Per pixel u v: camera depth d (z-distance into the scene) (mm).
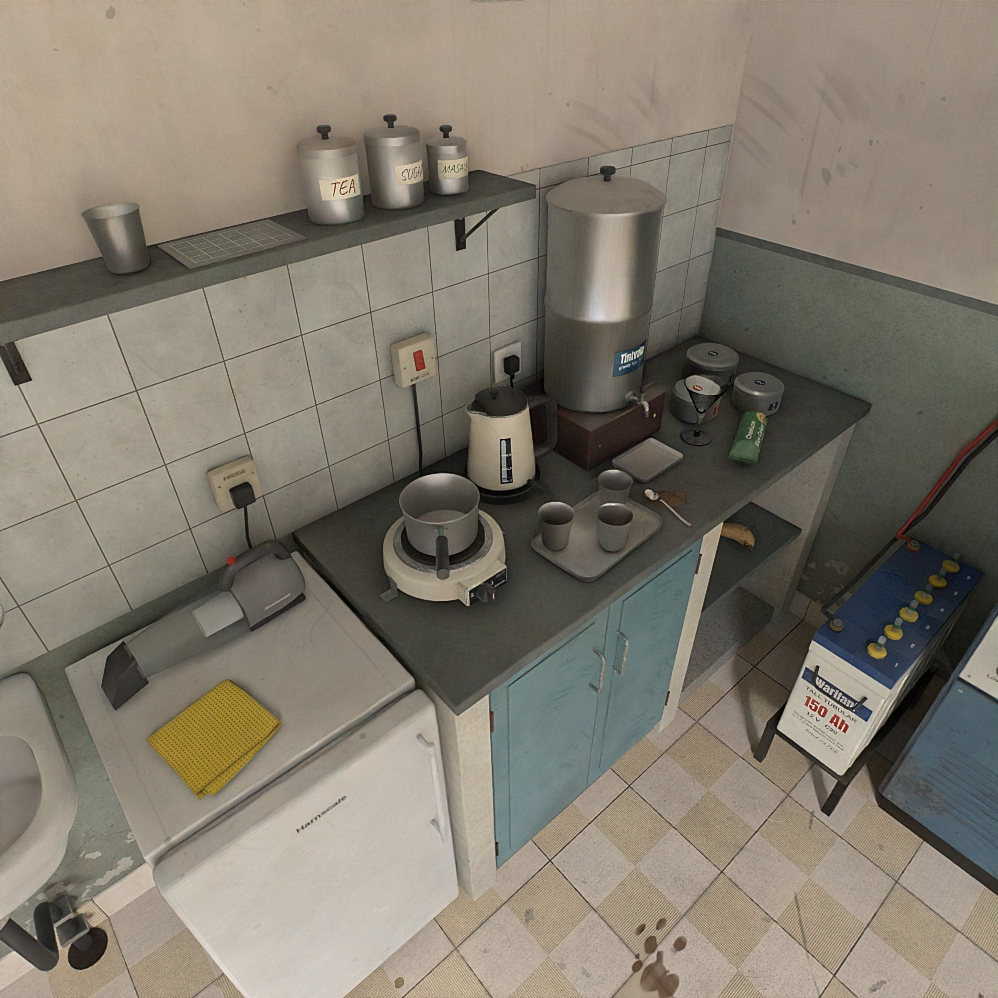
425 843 1361
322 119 1102
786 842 1743
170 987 1512
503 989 1502
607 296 1405
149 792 1019
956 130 1439
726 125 1788
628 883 1674
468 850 1477
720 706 2069
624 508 1378
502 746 1338
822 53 1575
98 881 1562
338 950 1331
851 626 1590
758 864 1702
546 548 1399
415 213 1112
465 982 1514
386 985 1512
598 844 1752
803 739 1759
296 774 1044
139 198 983
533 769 1489
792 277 1865
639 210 1307
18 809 1126
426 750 1189
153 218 1008
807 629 2297
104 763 1059
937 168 1496
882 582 1699
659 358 2049
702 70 1631
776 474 1586
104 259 914
